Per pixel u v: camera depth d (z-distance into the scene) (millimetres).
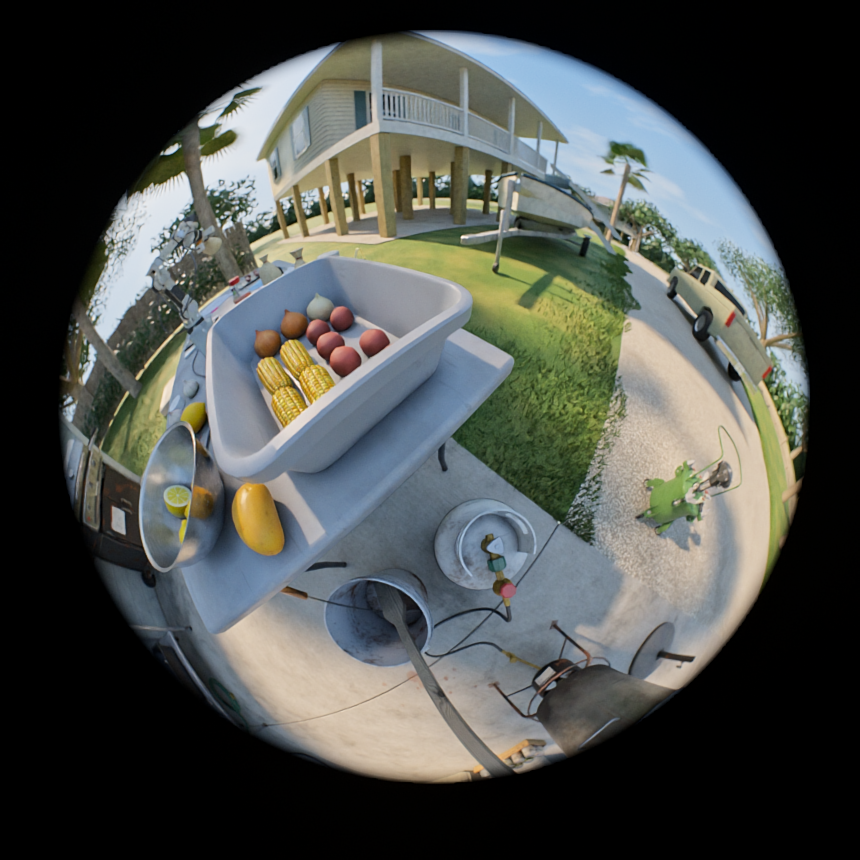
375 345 324
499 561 432
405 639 354
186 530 89
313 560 195
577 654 370
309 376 270
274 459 122
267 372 282
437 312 289
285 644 407
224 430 136
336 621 381
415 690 346
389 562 743
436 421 286
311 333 347
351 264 348
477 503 612
